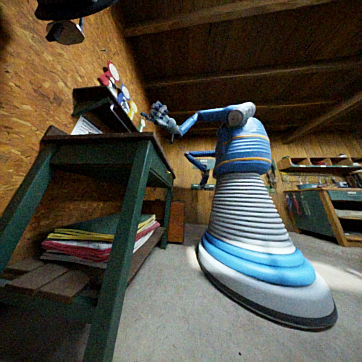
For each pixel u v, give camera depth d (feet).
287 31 2.759
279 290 1.156
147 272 1.707
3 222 0.993
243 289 1.256
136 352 0.822
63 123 1.514
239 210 1.800
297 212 4.383
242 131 2.185
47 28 0.901
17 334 0.889
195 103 4.952
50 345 0.835
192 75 3.748
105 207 2.388
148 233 1.943
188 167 6.531
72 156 1.238
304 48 3.042
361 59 3.044
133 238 0.885
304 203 4.172
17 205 1.041
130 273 0.992
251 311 1.178
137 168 1.023
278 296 1.120
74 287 0.813
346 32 2.727
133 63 3.183
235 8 2.286
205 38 2.951
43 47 1.273
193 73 3.782
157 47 3.177
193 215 5.523
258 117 5.569
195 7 2.485
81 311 0.723
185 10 2.531
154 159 1.334
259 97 4.516
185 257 2.208
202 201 5.716
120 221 0.864
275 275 1.232
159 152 1.453
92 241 1.174
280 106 4.442
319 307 1.075
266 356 0.837
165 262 1.999
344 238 3.315
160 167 1.642
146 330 0.961
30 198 1.115
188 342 0.895
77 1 0.852
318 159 5.260
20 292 0.785
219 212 2.074
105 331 0.642
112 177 1.762
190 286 1.475
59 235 1.162
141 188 0.988
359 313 1.219
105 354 0.621
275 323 1.072
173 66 3.612
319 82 3.855
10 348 0.808
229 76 3.485
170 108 5.147
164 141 7.471
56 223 1.496
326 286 1.265
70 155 1.248
